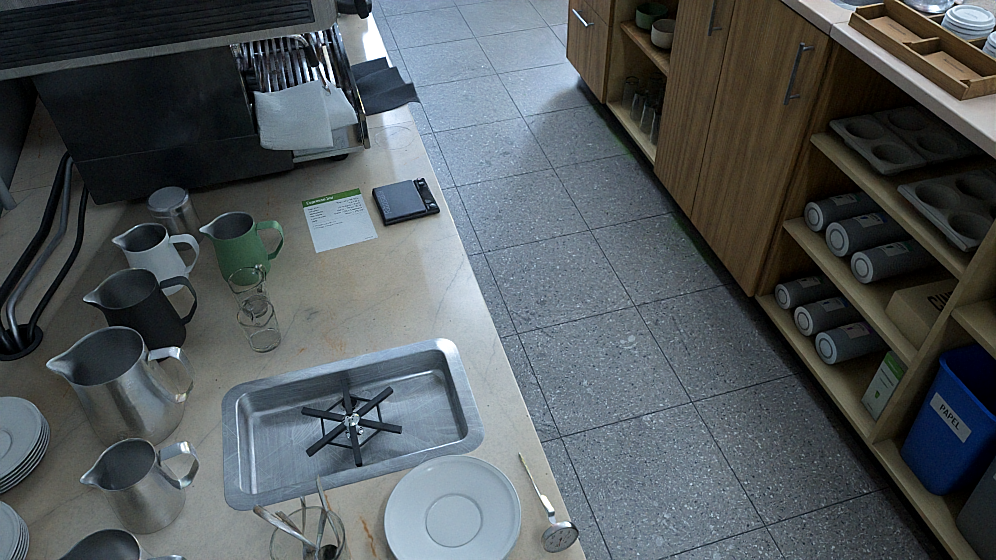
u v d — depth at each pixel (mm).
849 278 1851
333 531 783
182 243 1208
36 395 1009
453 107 3269
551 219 2696
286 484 950
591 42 3037
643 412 2077
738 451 1979
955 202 1563
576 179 2868
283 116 1269
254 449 989
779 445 1989
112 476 856
